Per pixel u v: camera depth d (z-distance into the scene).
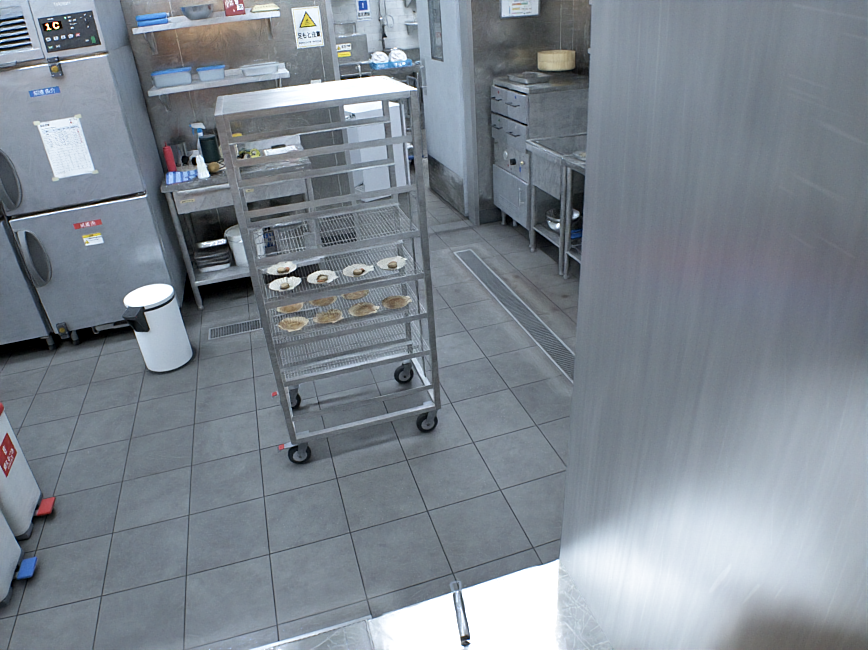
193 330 3.591
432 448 2.525
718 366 0.561
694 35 0.496
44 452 2.648
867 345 0.396
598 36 0.635
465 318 3.487
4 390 3.133
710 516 0.616
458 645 0.952
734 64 0.460
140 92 3.545
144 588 1.974
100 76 2.840
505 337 3.270
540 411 2.689
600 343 0.781
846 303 0.407
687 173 0.547
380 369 3.081
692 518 0.649
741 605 0.587
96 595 1.952
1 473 2.066
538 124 3.878
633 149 0.622
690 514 0.652
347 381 3.006
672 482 0.676
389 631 0.983
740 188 0.486
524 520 2.145
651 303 0.650
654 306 0.645
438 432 2.613
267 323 2.127
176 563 2.065
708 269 0.547
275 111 1.807
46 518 2.281
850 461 0.427
